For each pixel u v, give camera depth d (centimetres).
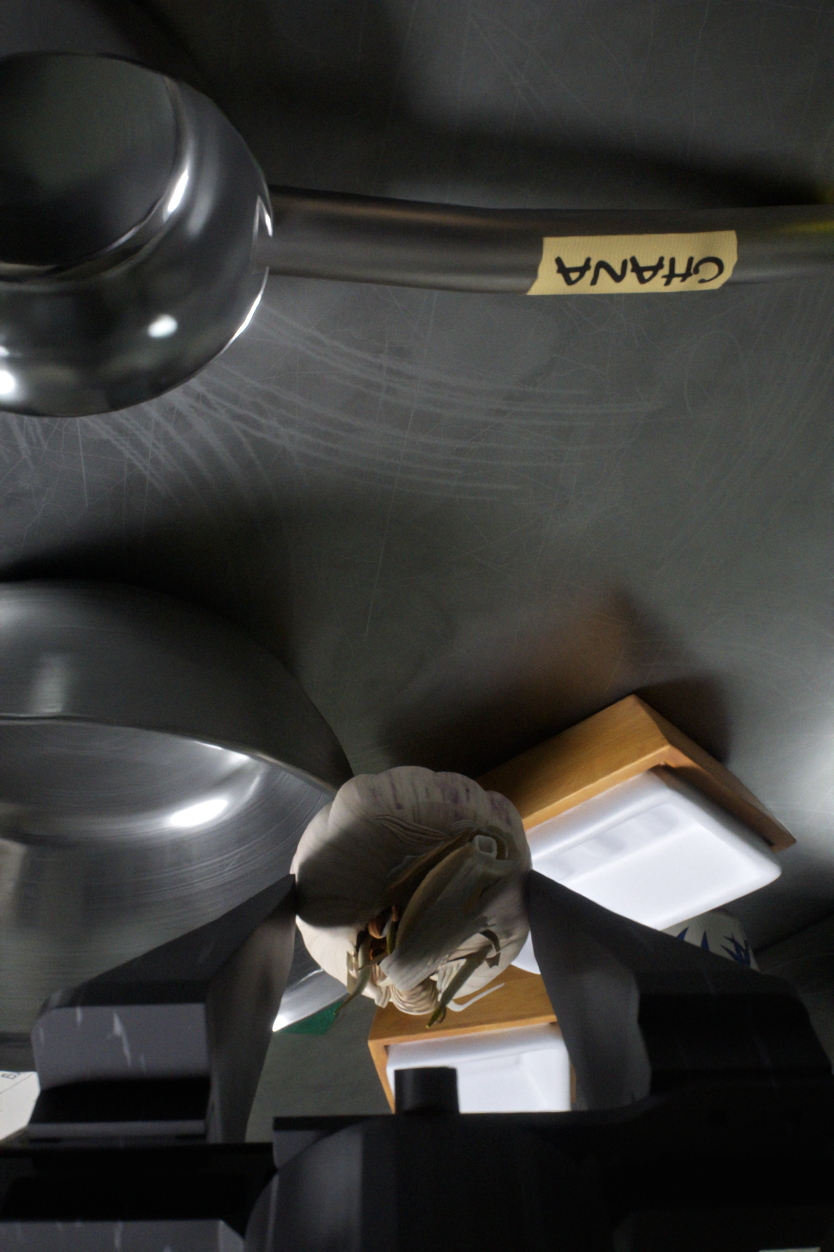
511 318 29.3
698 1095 18.3
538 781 41.7
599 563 36.5
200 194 25.5
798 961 57.9
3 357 24.6
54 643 29.4
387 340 29.4
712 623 39.4
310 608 36.6
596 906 23.9
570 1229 16.1
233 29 23.4
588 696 41.8
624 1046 20.5
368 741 42.5
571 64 24.7
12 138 23.7
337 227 22.9
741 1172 19.3
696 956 20.6
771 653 41.0
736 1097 18.3
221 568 34.9
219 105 20.7
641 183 27.0
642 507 34.9
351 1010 60.2
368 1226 15.5
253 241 23.4
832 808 49.8
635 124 25.9
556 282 24.7
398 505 33.7
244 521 33.5
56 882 43.2
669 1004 19.3
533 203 27.0
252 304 23.9
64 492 32.0
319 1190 16.4
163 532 33.5
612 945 21.3
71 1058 19.5
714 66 25.1
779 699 43.2
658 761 38.9
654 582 37.5
